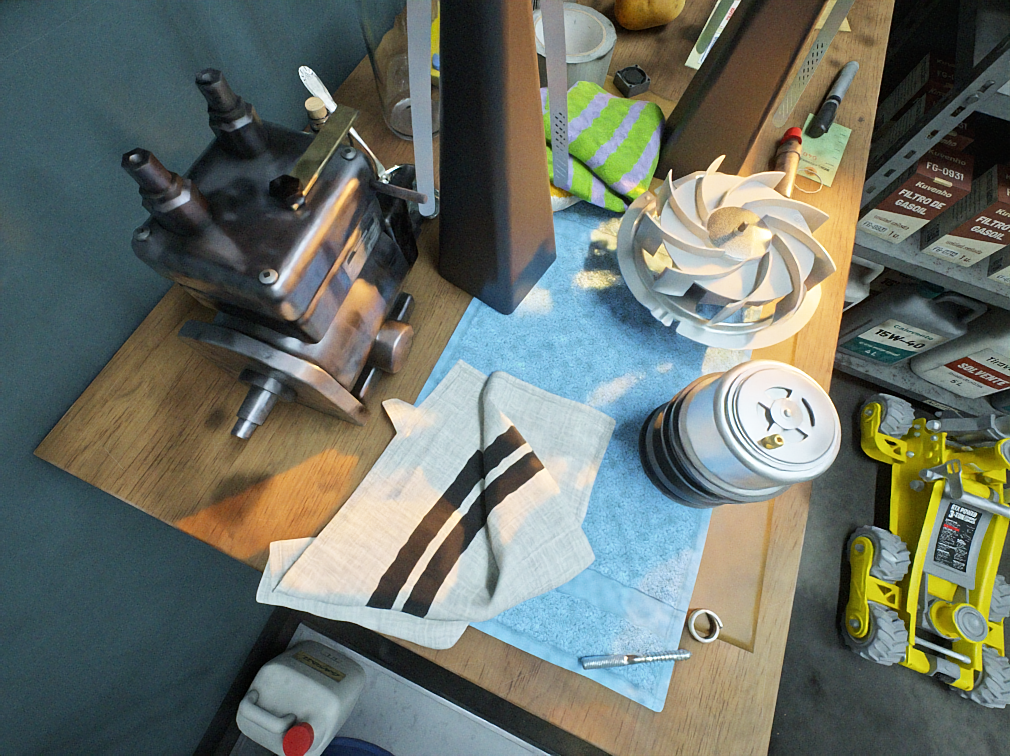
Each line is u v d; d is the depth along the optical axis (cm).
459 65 23.4
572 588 32.3
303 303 23.5
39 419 34.9
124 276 36.7
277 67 42.5
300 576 30.7
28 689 44.2
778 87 36.7
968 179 79.9
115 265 35.7
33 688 44.8
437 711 101.7
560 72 26.4
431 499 33.6
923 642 101.0
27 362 32.5
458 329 39.6
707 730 29.8
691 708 30.2
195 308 39.9
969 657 100.3
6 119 26.3
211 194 23.3
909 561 105.1
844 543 118.5
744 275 33.7
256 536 33.2
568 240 43.5
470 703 102.8
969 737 103.7
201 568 64.3
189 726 81.1
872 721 104.2
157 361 37.9
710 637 31.6
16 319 30.8
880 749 102.3
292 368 26.5
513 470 32.9
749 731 29.9
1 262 28.8
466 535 32.2
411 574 30.4
